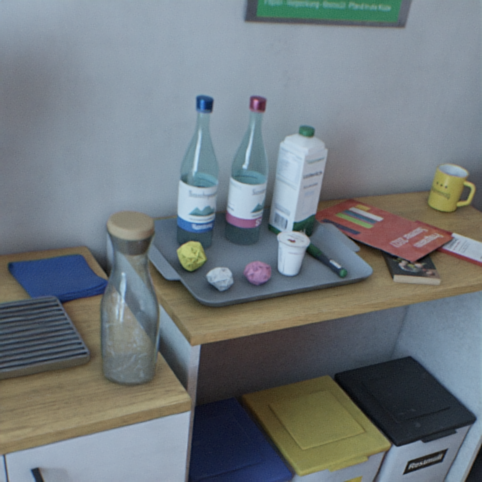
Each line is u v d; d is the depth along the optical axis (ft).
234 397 6.501
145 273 4.717
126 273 5.027
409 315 7.408
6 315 4.290
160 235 5.095
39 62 4.280
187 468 5.042
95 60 4.429
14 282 4.686
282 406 6.477
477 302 6.557
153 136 4.922
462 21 5.585
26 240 4.938
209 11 4.584
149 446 4.177
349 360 7.483
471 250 5.668
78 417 3.848
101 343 4.356
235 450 5.958
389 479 6.788
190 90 4.848
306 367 7.210
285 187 5.133
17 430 3.704
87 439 3.899
